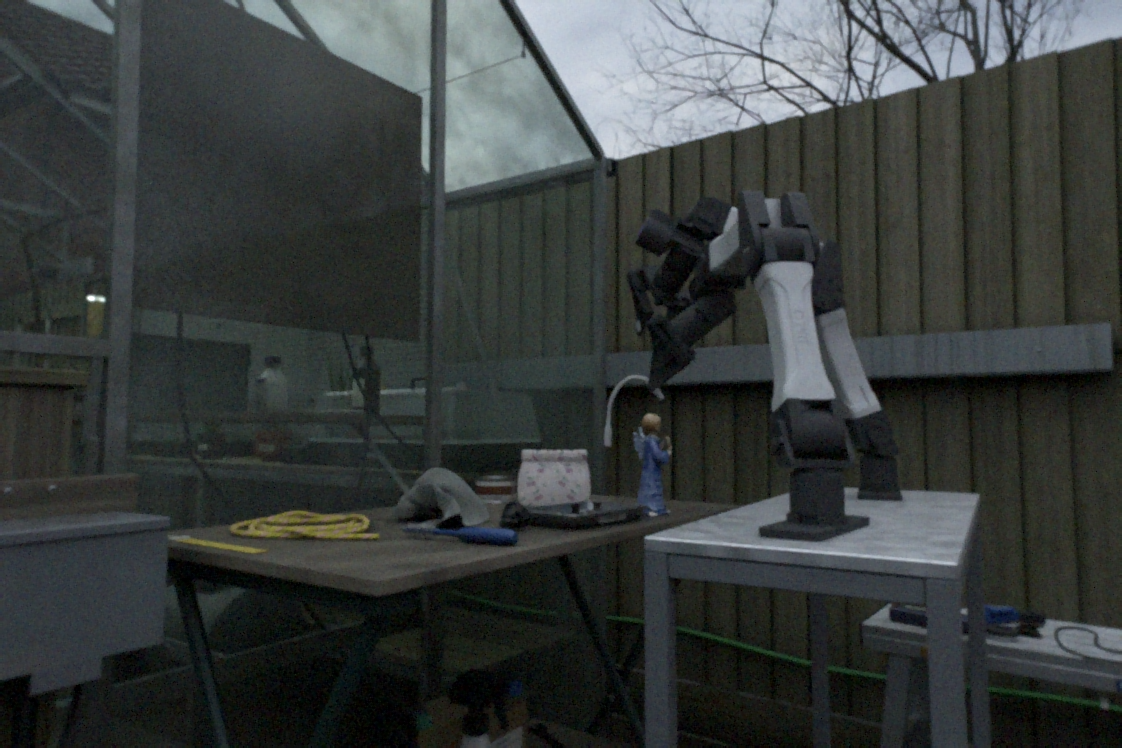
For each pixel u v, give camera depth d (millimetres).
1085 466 1795
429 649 1566
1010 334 1828
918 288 2013
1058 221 1845
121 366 1108
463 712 1278
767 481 2216
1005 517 1874
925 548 797
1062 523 1807
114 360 1100
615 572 2492
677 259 1390
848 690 2064
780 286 1008
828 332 1394
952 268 1971
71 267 1128
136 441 2803
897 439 2027
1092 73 1830
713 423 2330
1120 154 1794
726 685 2256
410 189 1602
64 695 2661
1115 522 1753
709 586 2310
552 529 1109
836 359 1396
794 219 1057
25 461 847
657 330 1345
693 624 2327
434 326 1609
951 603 712
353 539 999
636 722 1502
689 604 2340
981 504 1909
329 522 1169
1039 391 1851
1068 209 1844
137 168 1160
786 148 2245
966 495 1440
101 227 3475
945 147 1999
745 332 2287
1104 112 1810
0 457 829
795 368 962
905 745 1671
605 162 2168
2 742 825
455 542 982
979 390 1925
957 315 1957
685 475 2373
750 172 2305
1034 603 1836
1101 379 1784
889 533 907
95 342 1082
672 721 845
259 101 1328
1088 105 1831
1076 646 1493
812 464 915
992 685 1876
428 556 876
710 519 1028
